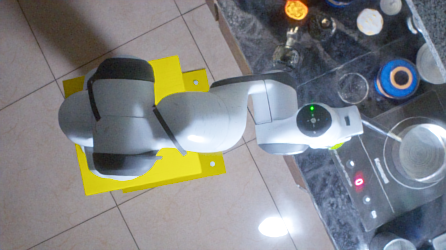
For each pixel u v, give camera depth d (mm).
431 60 1590
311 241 2567
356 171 1642
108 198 2620
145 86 1025
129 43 2558
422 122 1616
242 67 2266
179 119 1008
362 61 1676
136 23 2548
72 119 1082
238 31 1697
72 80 1714
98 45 2569
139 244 2626
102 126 1020
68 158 2619
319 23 1589
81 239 2645
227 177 2572
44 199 2643
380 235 1677
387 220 1646
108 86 1013
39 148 2626
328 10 1672
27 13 2581
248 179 2566
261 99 1274
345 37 1674
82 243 2646
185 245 2611
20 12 2583
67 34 2575
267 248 2584
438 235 1699
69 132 1094
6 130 2631
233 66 2532
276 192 2561
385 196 1641
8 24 2592
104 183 1732
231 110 1083
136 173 1041
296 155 1713
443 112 1609
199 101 1030
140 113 1019
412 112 1617
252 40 1696
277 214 2569
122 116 1026
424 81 1666
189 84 2540
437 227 1697
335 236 1723
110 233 2632
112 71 1010
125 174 1034
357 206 1650
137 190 2595
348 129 1319
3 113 2626
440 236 1683
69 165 2622
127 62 1010
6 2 2584
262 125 1276
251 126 2547
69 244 2651
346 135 1319
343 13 1669
